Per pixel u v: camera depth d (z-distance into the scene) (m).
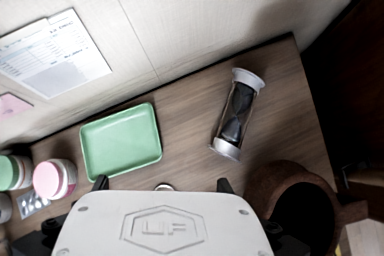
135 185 0.555
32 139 0.562
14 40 0.244
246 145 0.551
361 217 0.369
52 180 0.486
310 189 0.469
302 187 0.502
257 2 0.386
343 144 0.684
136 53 0.392
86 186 0.559
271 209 0.367
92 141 0.561
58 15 0.242
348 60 0.571
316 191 0.421
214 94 0.560
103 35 0.312
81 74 0.375
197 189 0.549
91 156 0.558
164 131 0.560
